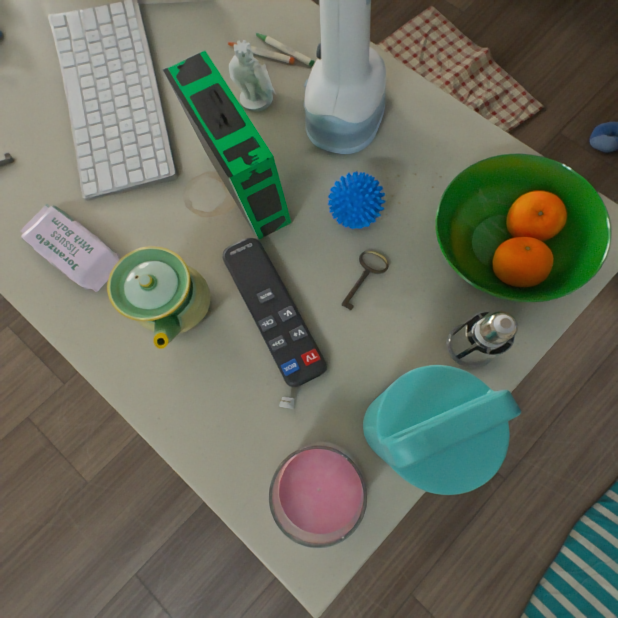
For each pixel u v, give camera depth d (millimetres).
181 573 856
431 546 847
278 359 482
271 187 452
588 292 501
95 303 526
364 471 464
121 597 852
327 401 484
